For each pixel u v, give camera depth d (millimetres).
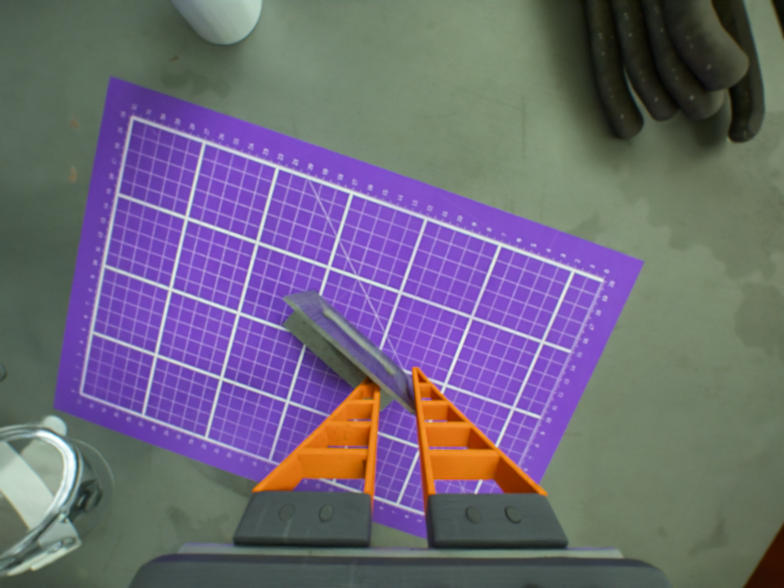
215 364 168
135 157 153
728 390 160
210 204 155
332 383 166
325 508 75
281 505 76
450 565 59
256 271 159
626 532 175
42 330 173
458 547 71
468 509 75
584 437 168
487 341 159
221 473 182
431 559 60
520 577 57
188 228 157
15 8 148
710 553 175
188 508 186
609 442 168
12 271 169
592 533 176
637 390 163
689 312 155
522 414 164
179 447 176
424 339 160
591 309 154
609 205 150
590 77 142
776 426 162
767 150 143
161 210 156
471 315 157
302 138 152
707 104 115
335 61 146
